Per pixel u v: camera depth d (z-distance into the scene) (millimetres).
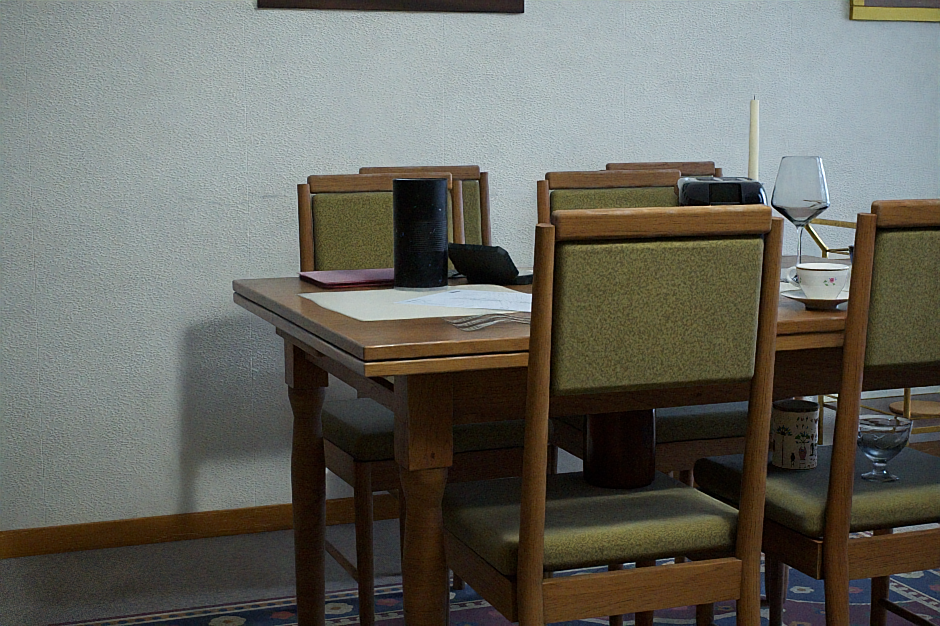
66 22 3573
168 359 3759
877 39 4375
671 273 2048
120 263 3688
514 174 4026
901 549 2323
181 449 3799
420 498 2190
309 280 2830
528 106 4016
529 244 4067
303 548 2878
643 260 2029
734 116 4240
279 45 3759
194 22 3679
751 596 2201
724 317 2092
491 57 3962
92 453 3721
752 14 4220
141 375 3740
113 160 3651
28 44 3549
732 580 2201
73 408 3691
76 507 3724
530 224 4060
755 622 2205
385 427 2883
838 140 4371
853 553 2291
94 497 3736
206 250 3759
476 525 2217
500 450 2940
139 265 3705
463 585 3393
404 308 2441
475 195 3906
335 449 2976
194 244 3746
